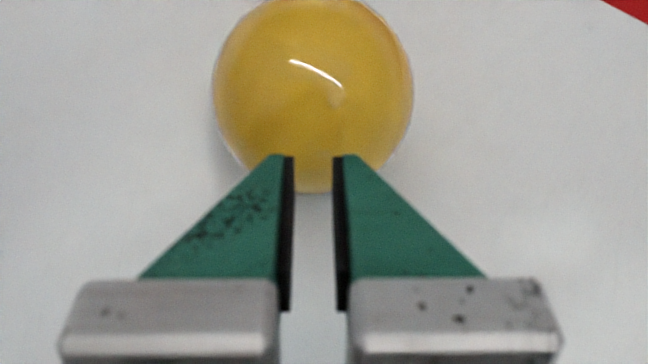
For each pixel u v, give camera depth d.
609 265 0.173
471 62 0.172
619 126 0.173
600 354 0.173
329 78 0.121
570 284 0.173
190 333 0.069
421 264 0.085
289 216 0.101
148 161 0.170
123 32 0.170
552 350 0.070
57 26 0.170
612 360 0.173
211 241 0.089
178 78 0.170
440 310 0.072
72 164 0.170
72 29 0.170
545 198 0.172
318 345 0.171
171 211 0.170
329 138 0.124
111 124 0.170
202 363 0.069
